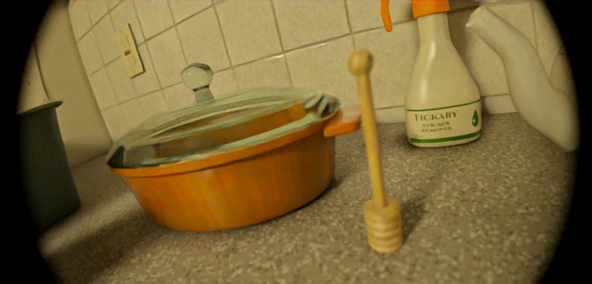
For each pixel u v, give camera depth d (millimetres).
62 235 242
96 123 713
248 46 408
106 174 462
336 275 129
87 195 362
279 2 358
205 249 176
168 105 554
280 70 400
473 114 220
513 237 117
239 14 393
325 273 132
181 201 179
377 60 331
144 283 152
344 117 182
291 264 144
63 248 213
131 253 188
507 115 270
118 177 419
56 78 610
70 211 297
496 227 128
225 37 421
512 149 198
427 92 227
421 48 228
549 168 158
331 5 330
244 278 141
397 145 270
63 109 628
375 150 123
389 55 322
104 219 262
